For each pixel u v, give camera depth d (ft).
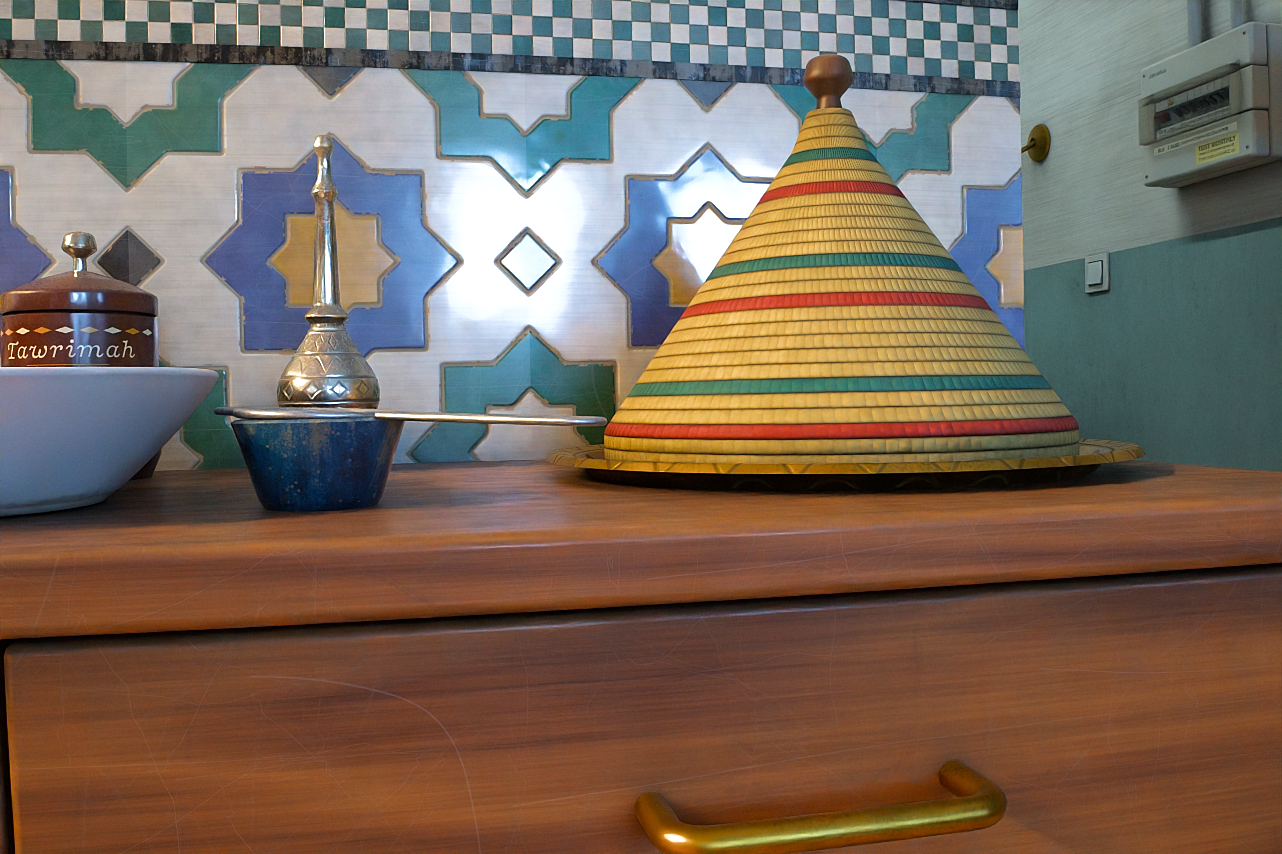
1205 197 6.761
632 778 1.173
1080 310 8.088
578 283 2.484
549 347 2.474
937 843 1.252
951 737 1.252
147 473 2.042
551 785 1.154
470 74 2.421
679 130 2.525
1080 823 1.292
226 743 1.083
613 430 1.814
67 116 2.245
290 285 2.351
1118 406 7.679
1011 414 1.589
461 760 1.133
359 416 1.347
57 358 1.901
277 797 1.095
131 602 1.027
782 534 1.164
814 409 1.554
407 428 2.411
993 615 1.260
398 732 1.119
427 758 1.126
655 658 1.175
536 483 1.746
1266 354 6.301
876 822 1.097
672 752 1.182
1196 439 6.905
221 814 1.083
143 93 2.276
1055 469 1.558
